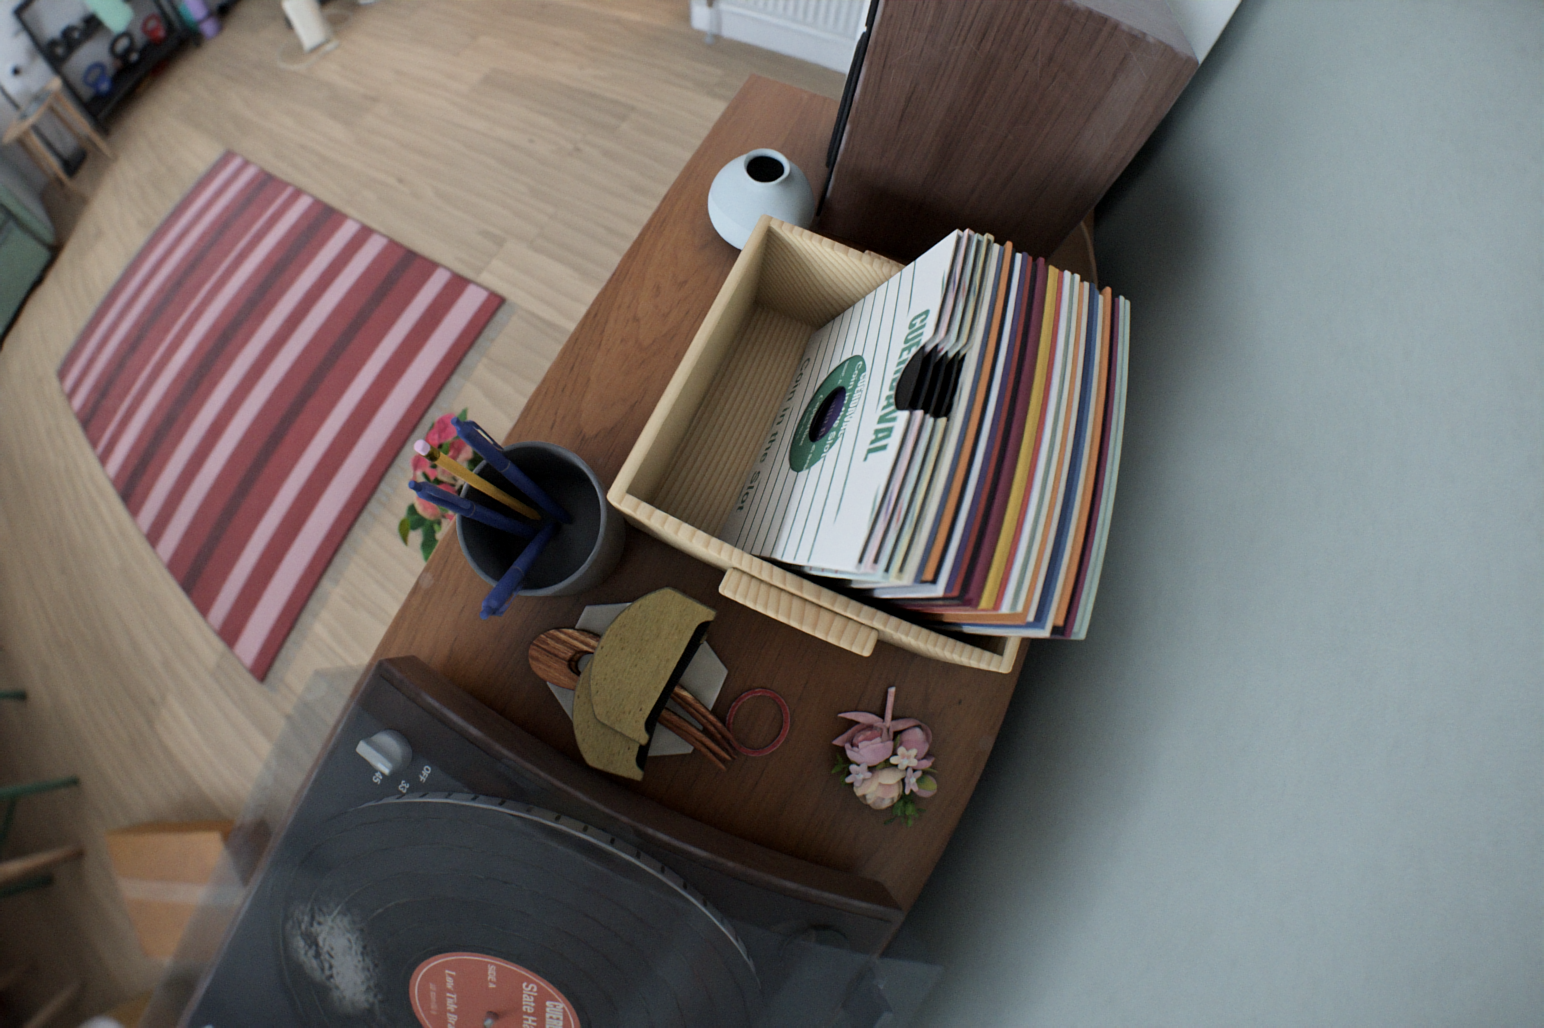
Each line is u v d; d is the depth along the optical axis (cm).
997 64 29.5
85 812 49.6
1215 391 28.3
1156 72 24.4
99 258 142.2
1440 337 9.9
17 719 56.2
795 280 40.2
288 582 93.8
